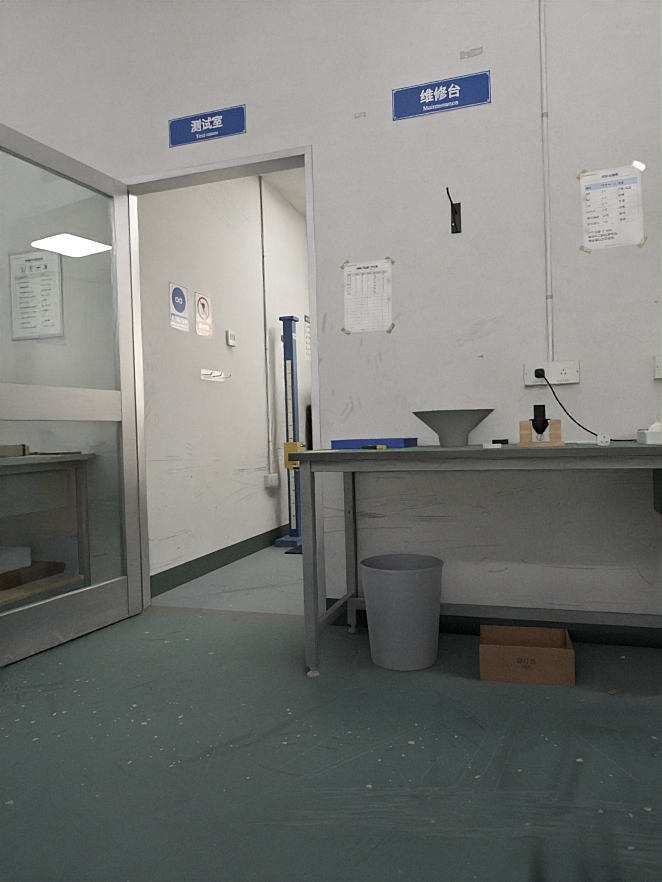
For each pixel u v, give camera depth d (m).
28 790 1.531
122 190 2.991
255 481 4.576
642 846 1.261
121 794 1.502
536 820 1.355
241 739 1.756
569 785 1.483
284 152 2.785
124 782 1.554
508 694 1.999
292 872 1.217
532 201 2.471
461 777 1.531
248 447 4.481
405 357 2.642
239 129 2.852
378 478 2.691
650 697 1.946
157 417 3.429
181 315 3.679
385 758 1.631
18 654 2.424
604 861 1.221
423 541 2.636
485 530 2.556
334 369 2.741
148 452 3.343
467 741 1.706
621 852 1.246
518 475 2.511
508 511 2.526
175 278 3.633
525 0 2.461
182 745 1.732
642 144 2.345
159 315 3.470
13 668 2.362
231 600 3.243
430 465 2.048
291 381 4.857
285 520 5.089
